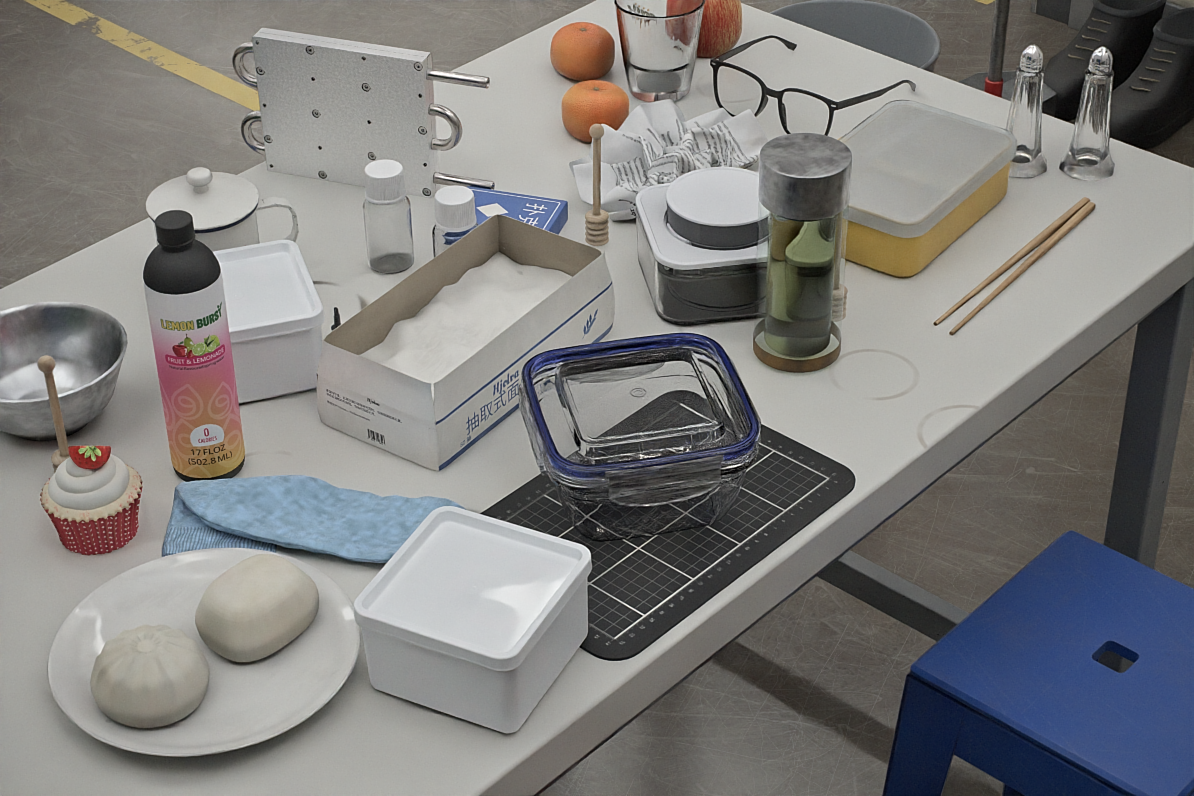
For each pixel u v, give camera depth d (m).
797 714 2.439
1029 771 1.797
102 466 1.504
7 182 3.433
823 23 3.260
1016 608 1.900
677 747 2.400
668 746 2.401
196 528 1.529
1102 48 1.871
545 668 1.378
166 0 3.964
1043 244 1.825
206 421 1.546
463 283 1.740
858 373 1.687
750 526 1.532
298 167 1.942
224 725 1.369
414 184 1.910
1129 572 1.937
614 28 2.180
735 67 1.998
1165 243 1.835
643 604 1.466
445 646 1.335
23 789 1.338
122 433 1.636
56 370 1.680
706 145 1.924
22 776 1.347
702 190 1.756
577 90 1.976
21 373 1.673
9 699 1.403
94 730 1.352
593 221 1.829
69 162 3.482
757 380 1.681
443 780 1.339
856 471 1.586
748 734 2.415
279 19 3.895
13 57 3.785
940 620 2.350
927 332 1.731
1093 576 1.933
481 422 1.615
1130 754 1.754
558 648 1.389
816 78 2.087
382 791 1.332
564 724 1.378
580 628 1.416
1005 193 1.891
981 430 1.665
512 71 2.107
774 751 2.393
